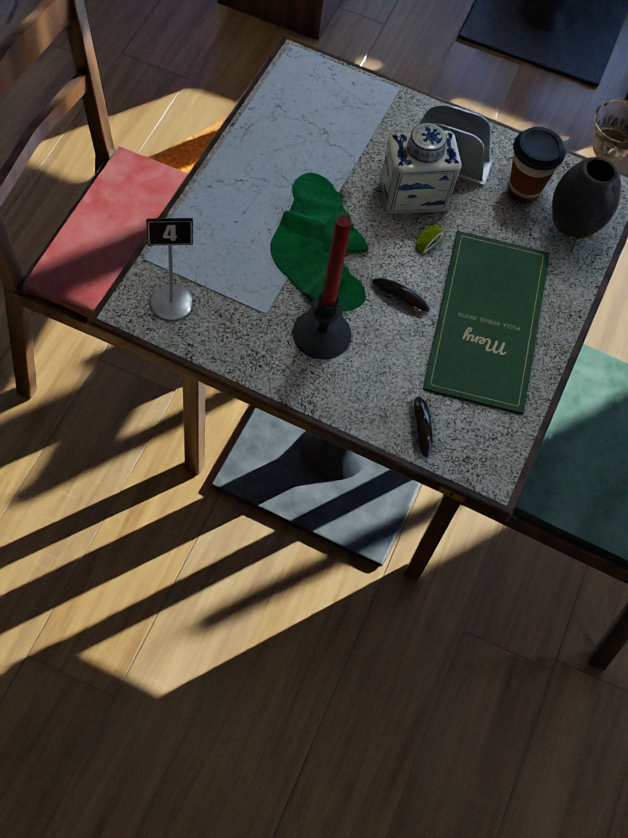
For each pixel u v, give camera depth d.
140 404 2.541
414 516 2.462
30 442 2.478
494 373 1.766
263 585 2.364
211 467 2.481
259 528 2.422
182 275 1.813
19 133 2.876
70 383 2.553
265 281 1.819
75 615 2.305
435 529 2.167
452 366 1.766
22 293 2.136
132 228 2.194
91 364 2.579
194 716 2.228
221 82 3.006
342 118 1.992
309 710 2.250
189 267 1.821
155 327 1.766
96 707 2.222
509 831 2.170
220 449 2.503
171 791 2.159
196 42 3.066
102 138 2.248
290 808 2.160
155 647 2.286
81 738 2.193
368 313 1.807
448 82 3.065
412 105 2.020
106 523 2.403
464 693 2.288
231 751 2.202
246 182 1.910
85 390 2.547
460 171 1.945
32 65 2.986
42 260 2.145
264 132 1.964
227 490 2.443
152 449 2.491
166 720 2.220
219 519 2.425
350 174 1.936
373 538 2.415
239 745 2.208
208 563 2.377
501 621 2.365
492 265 1.862
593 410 2.078
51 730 2.195
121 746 2.191
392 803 2.178
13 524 2.386
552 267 1.875
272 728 2.228
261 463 2.478
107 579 2.345
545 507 1.980
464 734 2.250
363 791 2.185
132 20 3.087
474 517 2.471
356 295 1.818
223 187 1.902
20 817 2.118
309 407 1.720
